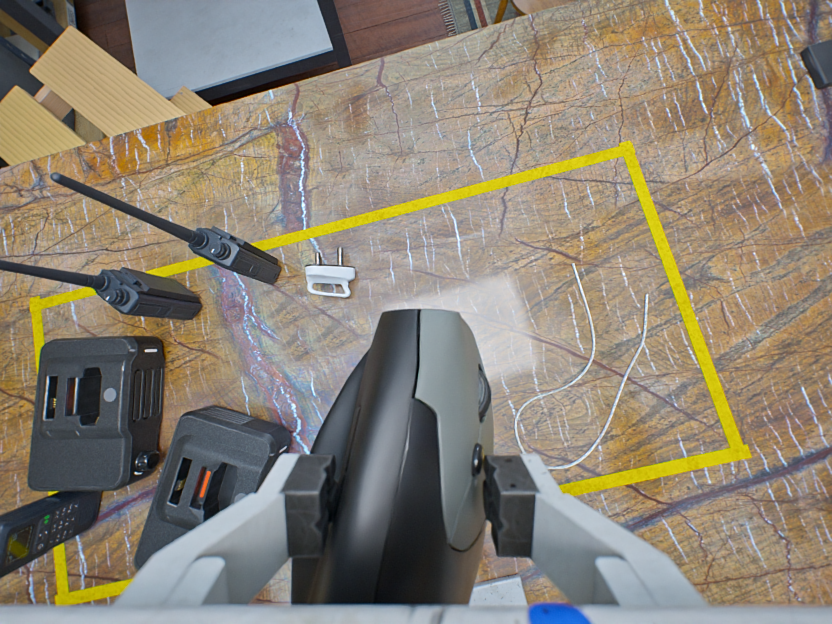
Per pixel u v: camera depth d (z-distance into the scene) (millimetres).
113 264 488
